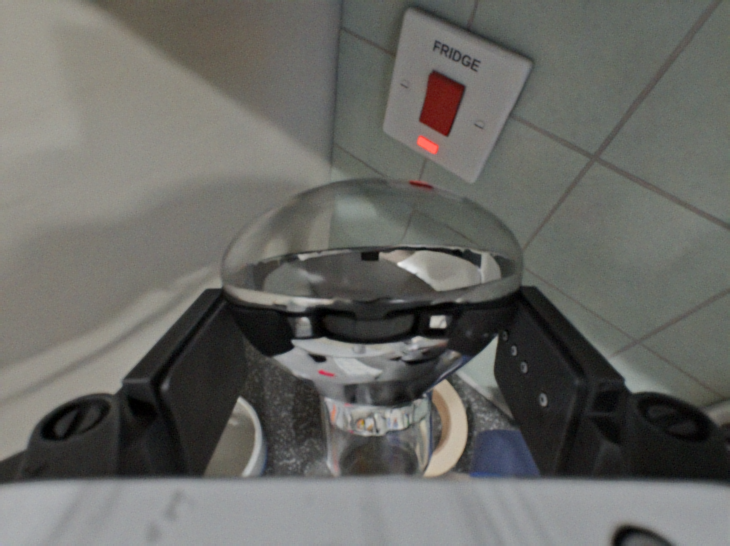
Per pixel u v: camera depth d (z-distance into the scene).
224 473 0.344
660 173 0.191
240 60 0.221
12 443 0.262
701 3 0.148
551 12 0.182
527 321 0.085
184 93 0.206
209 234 0.292
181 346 0.075
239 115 0.245
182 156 0.230
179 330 0.078
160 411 0.067
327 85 0.295
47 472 0.050
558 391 0.071
